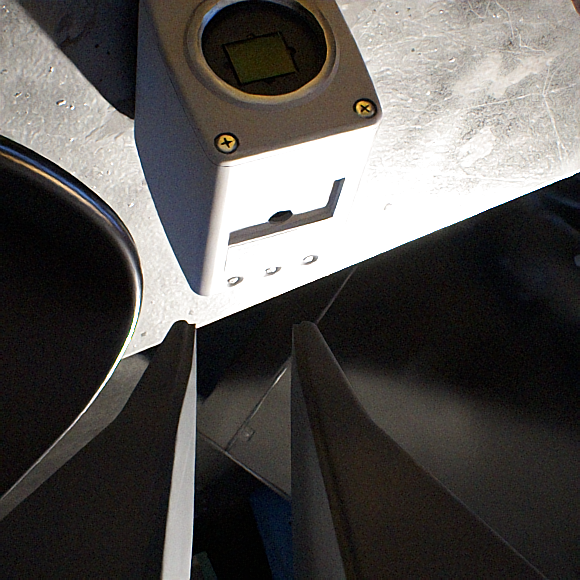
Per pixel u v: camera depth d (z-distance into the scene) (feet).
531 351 4.649
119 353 0.857
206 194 0.857
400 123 1.168
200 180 0.855
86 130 1.027
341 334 5.126
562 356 4.575
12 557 0.376
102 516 0.398
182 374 0.499
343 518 0.403
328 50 0.856
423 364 4.857
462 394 4.705
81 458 0.432
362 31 1.064
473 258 4.988
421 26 1.086
